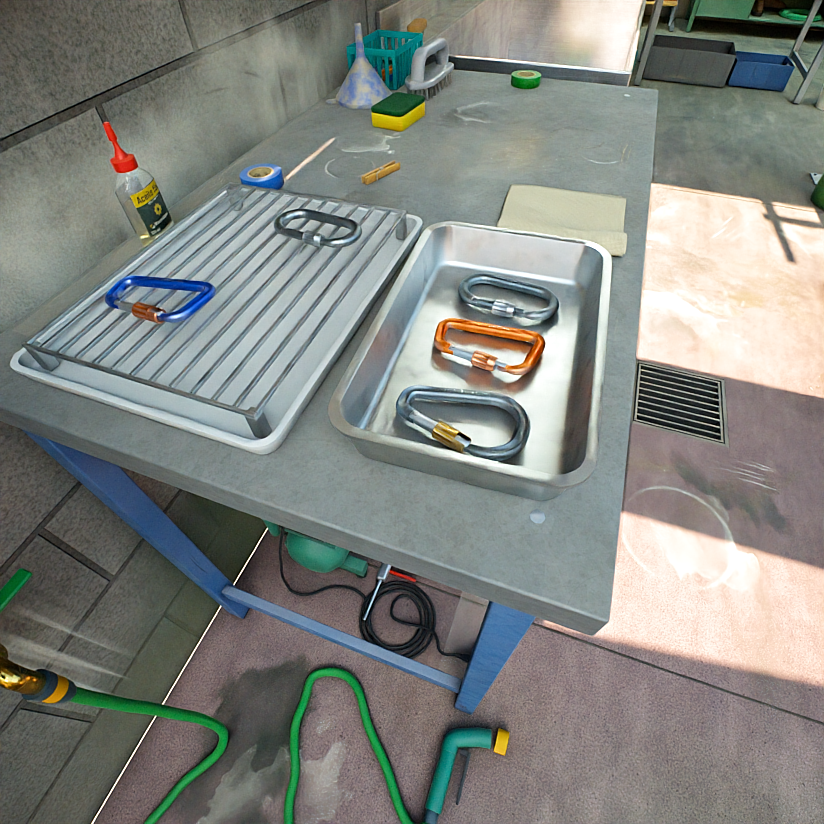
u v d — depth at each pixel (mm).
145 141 633
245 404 422
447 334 476
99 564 748
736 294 1876
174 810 891
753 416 1481
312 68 937
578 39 1922
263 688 1025
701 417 1487
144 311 434
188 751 953
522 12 1920
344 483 372
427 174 713
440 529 345
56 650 707
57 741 750
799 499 1292
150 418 409
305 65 914
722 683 1012
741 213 2285
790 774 905
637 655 1053
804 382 1569
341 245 509
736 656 1046
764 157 2694
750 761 922
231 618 1122
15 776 686
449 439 376
